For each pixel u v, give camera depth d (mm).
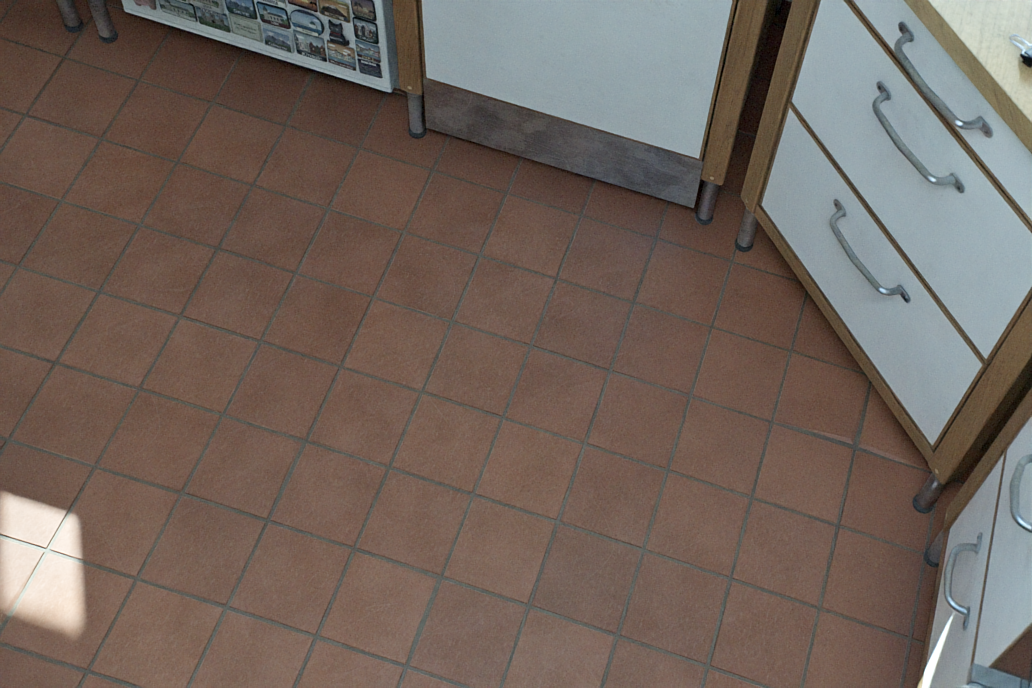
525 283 2632
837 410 2541
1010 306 1959
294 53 2727
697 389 2542
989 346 2045
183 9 2718
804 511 2434
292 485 2391
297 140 2764
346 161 2747
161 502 2360
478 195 2729
